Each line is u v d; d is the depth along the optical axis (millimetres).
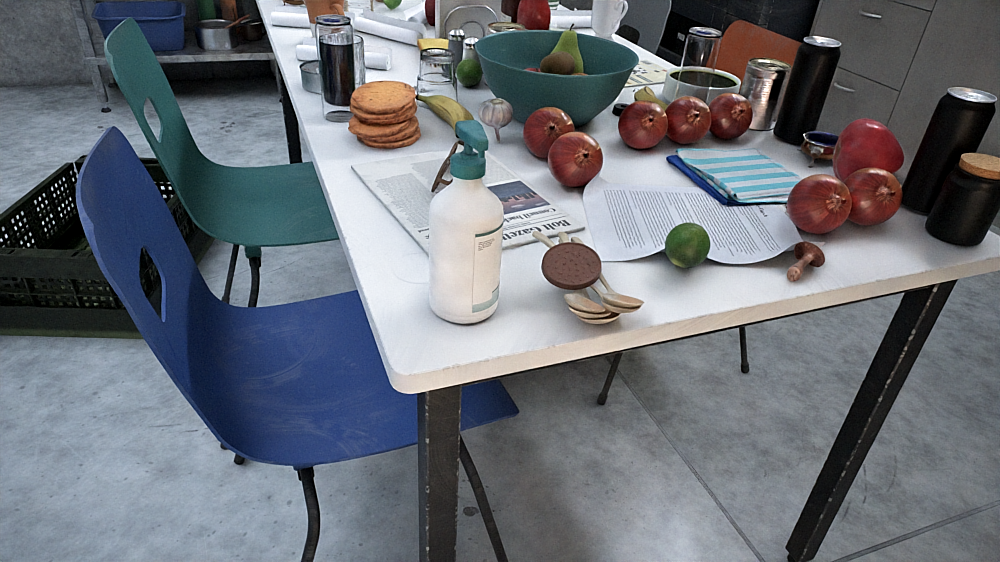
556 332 684
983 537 1406
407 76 1350
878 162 970
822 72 1095
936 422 1684
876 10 2586
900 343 1008
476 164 610
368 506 1368
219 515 1329
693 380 1755
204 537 1287
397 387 630
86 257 1624
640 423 1613
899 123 2565
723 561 1316
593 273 719
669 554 1321
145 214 930
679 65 3400
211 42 3047
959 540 1395
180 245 1023
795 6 2879
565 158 931
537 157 1054
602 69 1241
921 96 2469
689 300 749
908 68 2499
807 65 1098
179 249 1016
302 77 1230
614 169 1034
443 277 657
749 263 824
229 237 1332
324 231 1399
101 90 2951
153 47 2985
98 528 1290
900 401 1741
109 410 1540
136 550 1257
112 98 3150
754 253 842
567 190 962
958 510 1460
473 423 962
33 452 1429
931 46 2407
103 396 1575
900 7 2494
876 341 1951
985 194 852
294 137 2195
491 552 1299
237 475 1411
